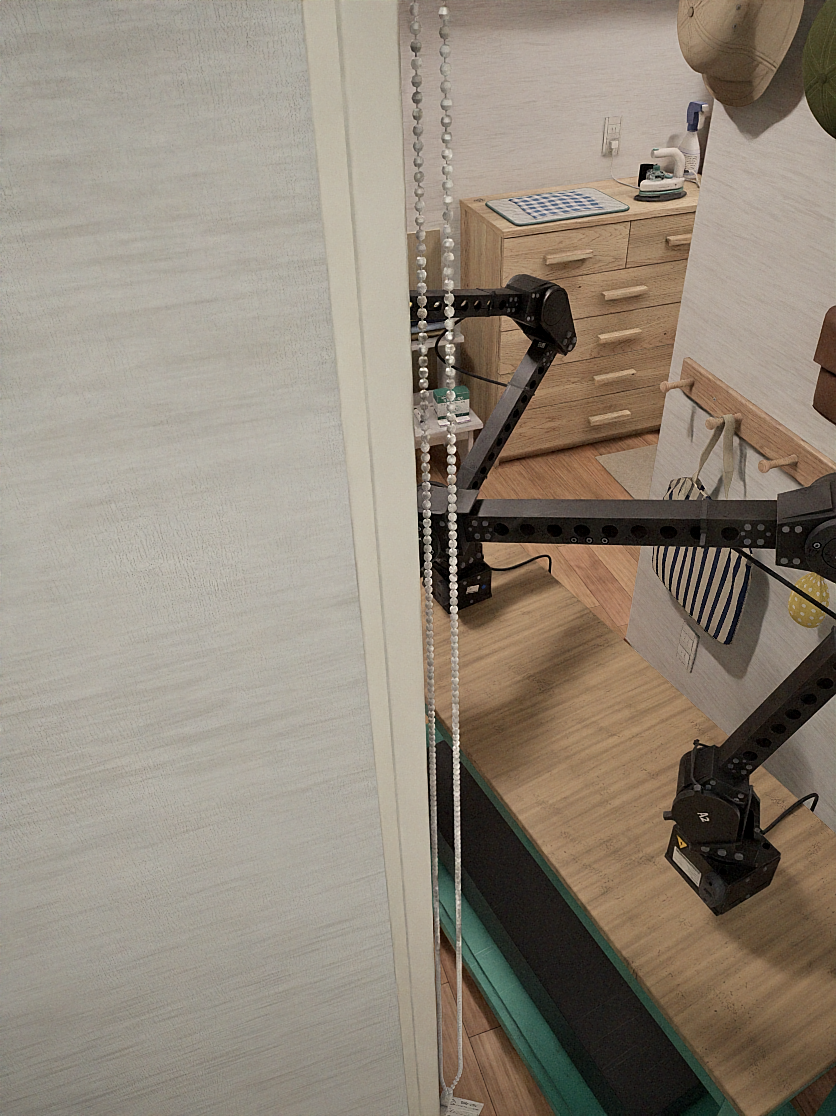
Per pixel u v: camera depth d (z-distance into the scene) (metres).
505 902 1.605
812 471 1.532
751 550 1.709
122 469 0.388
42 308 0.337
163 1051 0.697
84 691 0.455
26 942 0.561
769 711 0.899
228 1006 0.688
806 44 1.172
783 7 1.310
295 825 0.579
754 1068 0.907
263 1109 0.819
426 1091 0.884
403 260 0.358
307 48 0.310
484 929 1.670
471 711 1.312
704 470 1.883
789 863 1.094
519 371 1.400
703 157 3.226
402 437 0.409
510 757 1.241
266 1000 0.702
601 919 1.043
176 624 0.449
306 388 0.393
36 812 0.496
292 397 0.394
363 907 0.666
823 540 0.724
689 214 2.888
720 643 1.973
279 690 0.501
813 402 1.411
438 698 1.335
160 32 0.297
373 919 0.681
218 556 0.432
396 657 0.495
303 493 0.426
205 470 0.402
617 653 1.401
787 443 1.579
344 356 0.383
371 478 0.426
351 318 0.374
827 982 0.975
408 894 0.650
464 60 2.763
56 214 0.320
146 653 0.454
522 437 3.212
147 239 0.335
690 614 1.948
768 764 1.895
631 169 3.162
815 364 1.491
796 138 1.419
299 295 0.367
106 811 0.514
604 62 2.907
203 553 0.428
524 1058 1.504
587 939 1.544
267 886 0.610
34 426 0.364
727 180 1.604
